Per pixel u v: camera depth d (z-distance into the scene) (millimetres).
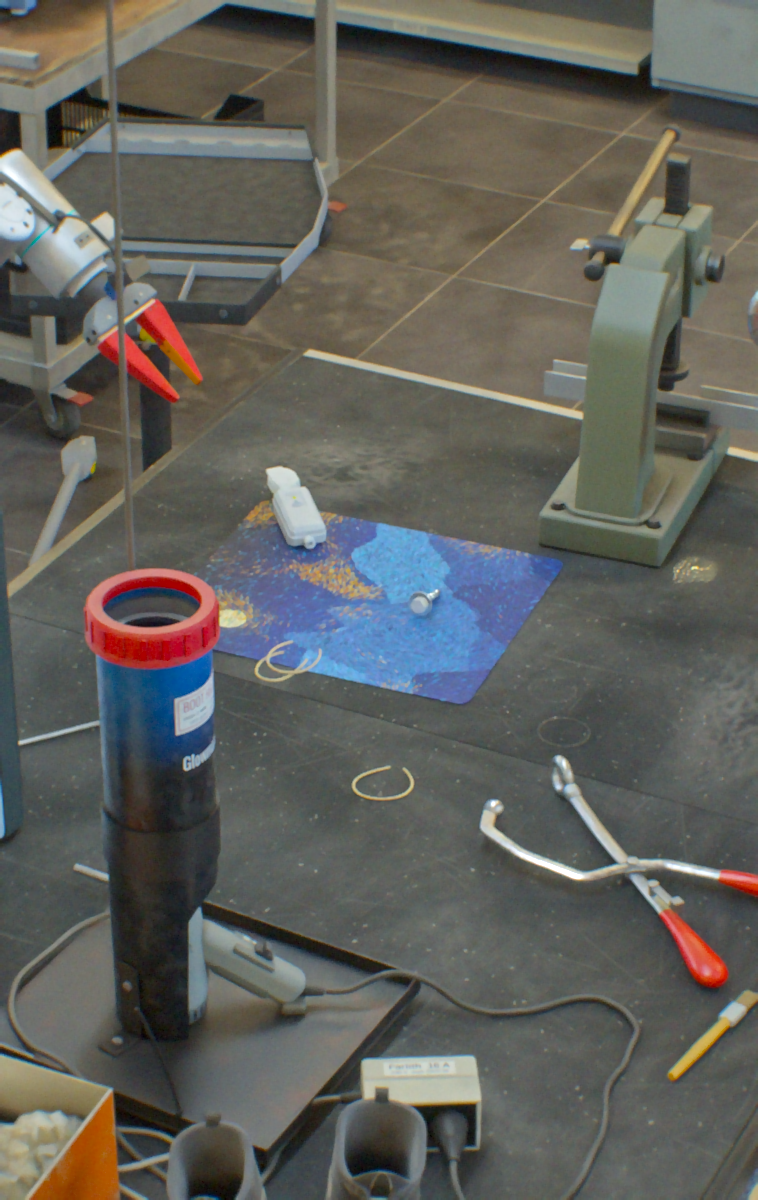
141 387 4796
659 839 3202
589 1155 2735
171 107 7295
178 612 2717
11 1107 2653
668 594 3666
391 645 3552
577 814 3244
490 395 4151
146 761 2689
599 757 3344
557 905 3095
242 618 3605
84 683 3474
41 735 3375
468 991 2966
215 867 2804
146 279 4630
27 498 5489
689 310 3802
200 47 7691
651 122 7229
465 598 3651
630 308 3642
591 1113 2799
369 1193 2441
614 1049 2885
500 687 3473
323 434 4041
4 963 2998
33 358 5562
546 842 3196
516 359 6026
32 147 5321
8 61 5315
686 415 3904
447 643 3557
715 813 3248
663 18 7053
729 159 7019
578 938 3045
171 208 4884
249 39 7748
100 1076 2817
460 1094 2724
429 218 6673
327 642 3557
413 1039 2898
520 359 6026
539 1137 2768
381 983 2951
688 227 3746
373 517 3835
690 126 7209
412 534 3792
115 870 2782
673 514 3748
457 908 3090
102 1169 2604
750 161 7010
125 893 2784
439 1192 2699
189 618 2637
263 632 3576
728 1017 2913
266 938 3015
